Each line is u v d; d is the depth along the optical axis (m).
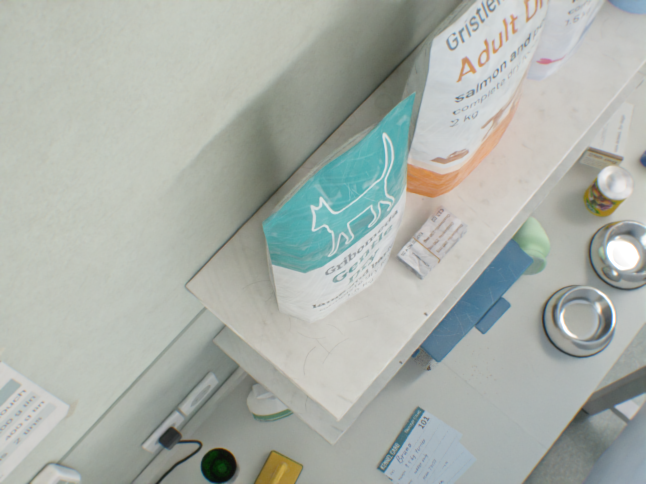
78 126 0.618
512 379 1.714
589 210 1.825
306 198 0.774
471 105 0.889
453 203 1.099
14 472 1.016
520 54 0.891
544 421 1.688
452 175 1.042
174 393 1.397
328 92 1.011
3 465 0.959
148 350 1.126
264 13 0.736
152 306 1.021
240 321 1.047
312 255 0.832
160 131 0.730
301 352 1.036
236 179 0.961
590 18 1.108
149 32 0.609
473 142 0.984
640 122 1.897
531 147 1.125
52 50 0.531
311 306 0.978
